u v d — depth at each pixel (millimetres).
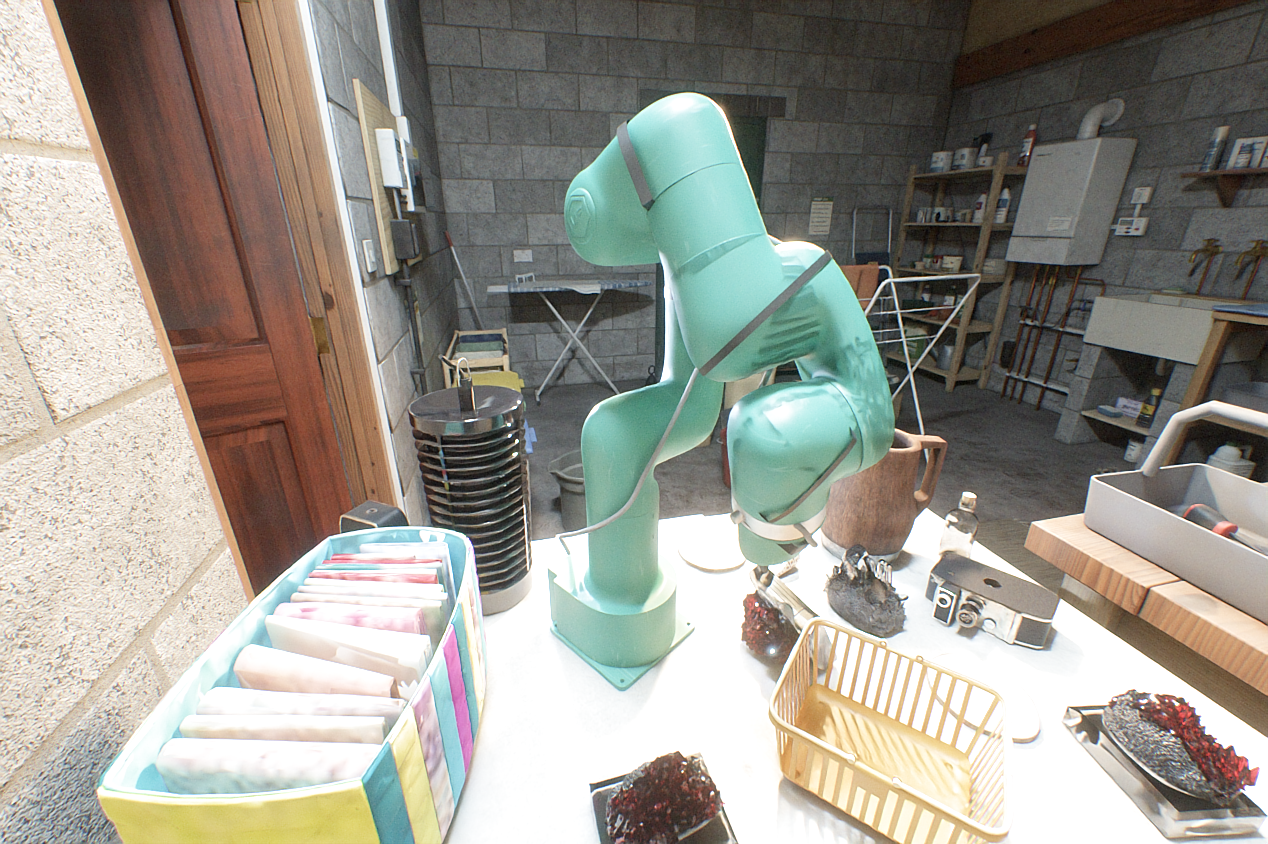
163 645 561
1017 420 3652
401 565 498
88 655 467
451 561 541
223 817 287
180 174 1176
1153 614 632
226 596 684
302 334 1401
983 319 4302
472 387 583
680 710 511
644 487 505
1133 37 3137
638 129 358
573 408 3923
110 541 503
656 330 4530
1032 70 3735
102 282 521
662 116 346
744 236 344
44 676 424
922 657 463
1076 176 3228
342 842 303
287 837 296
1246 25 2668
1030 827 411
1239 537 697
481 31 3459
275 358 1381
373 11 1942
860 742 475
